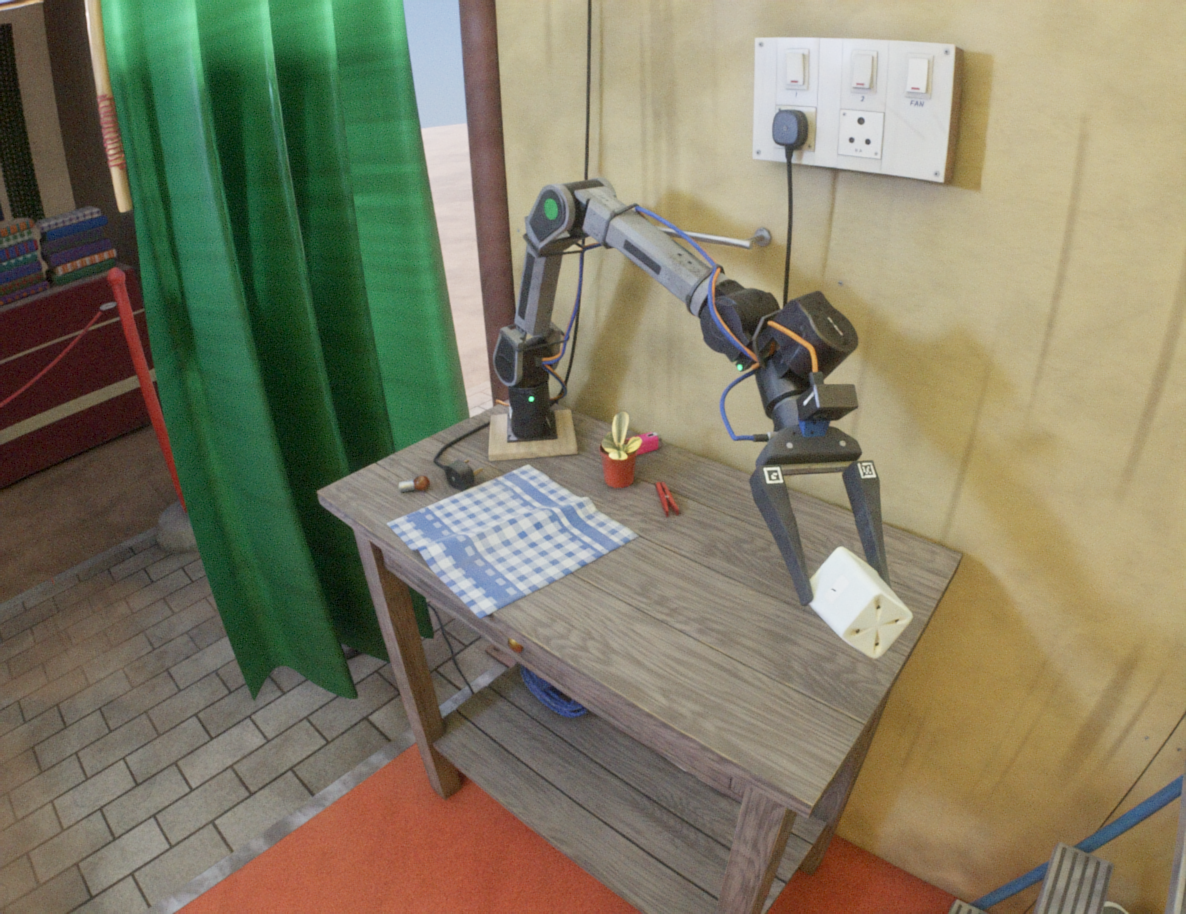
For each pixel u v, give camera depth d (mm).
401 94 1045
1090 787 812
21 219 2457
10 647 1681
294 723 1525
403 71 1024
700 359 1021
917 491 861
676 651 698
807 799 532
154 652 1713
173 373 1072
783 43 684
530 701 1354
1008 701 870
